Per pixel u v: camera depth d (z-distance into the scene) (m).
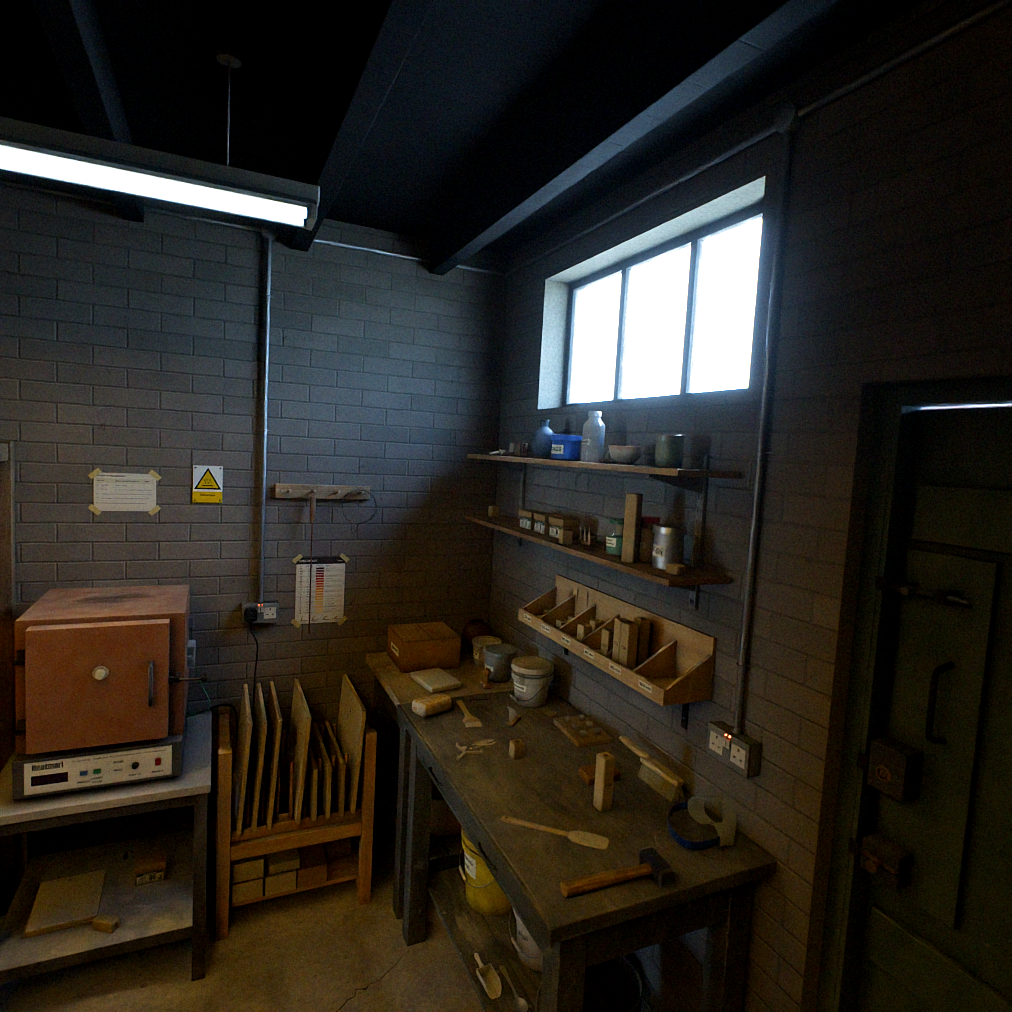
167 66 1.639
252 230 2.564
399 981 2.216
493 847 1.553
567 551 2.067
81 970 2.189
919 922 1.360
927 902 1.326
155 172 1.510
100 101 1.540
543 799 1.773
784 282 1.567
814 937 1.488
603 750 2.089
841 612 1.417
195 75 1.673
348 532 2.863
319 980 2.202
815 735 1.467
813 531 1.480
